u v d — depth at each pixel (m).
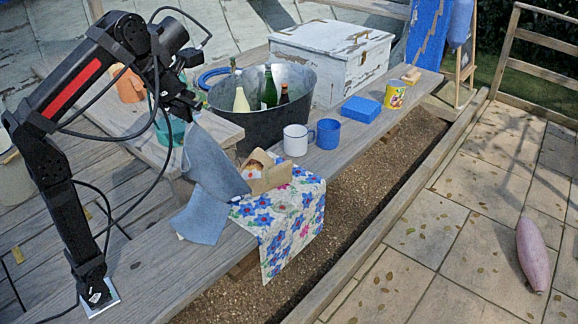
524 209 2.075
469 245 1.873
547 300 1.551
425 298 1.627
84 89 0.510
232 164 0.843
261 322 1.534
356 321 1.543
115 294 0.728
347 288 1.693
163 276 0.784
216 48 2.391
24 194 1.213
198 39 2.302
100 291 0.684
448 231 1.963
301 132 1.166
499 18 4.512
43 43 1.642
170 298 0.738
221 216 0.919
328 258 1.821
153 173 1.352
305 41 1.629
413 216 2.069
